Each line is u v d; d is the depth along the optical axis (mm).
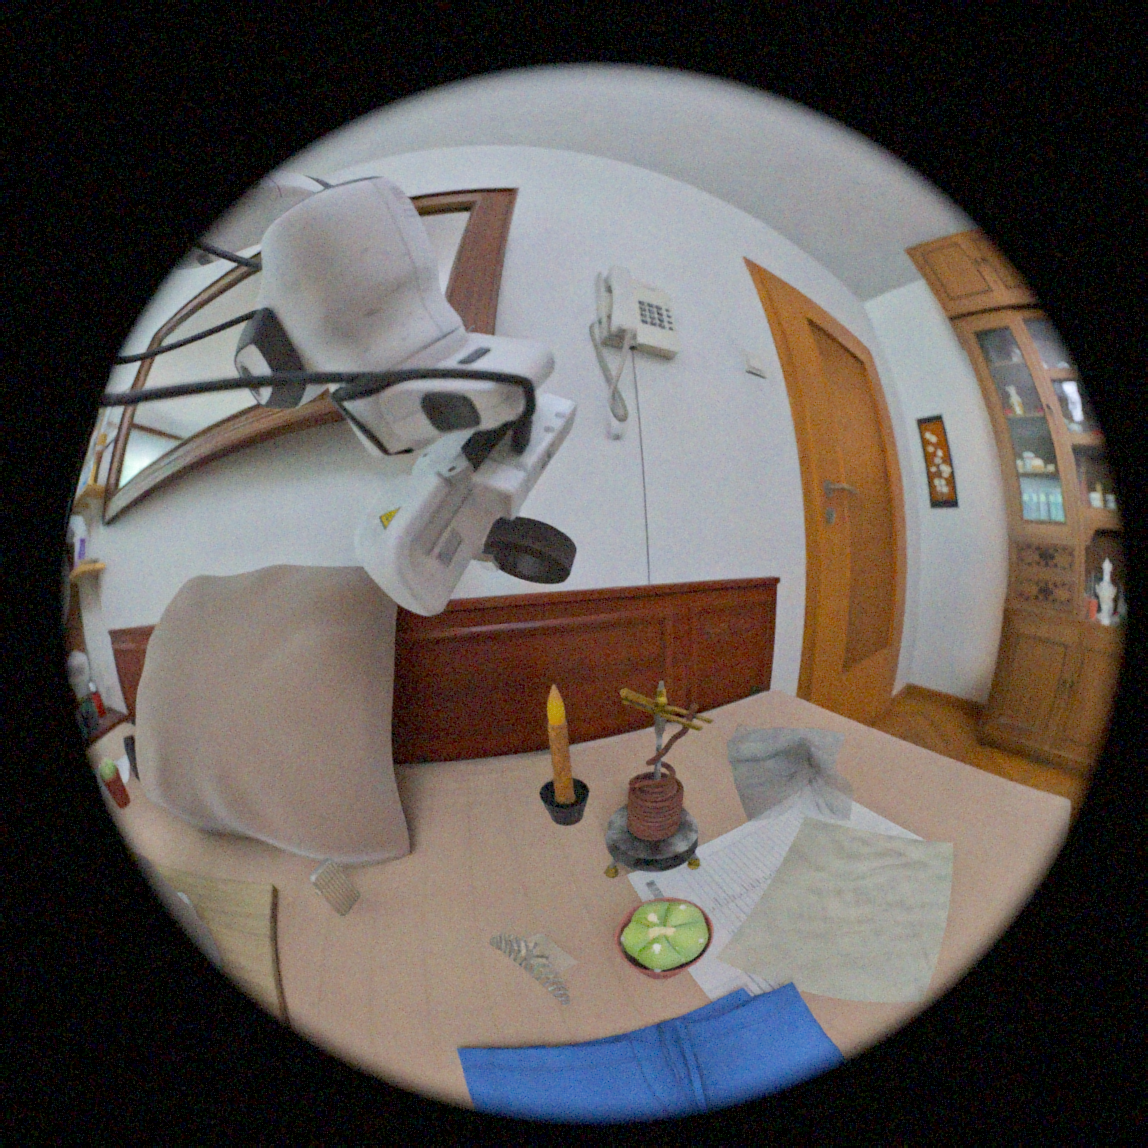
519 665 521
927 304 591
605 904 209
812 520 784
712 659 650
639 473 611
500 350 132
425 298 100
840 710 929
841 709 932
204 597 234
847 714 959
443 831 296
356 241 50
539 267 486
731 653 667
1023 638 450
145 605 223
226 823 122
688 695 633
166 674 136
